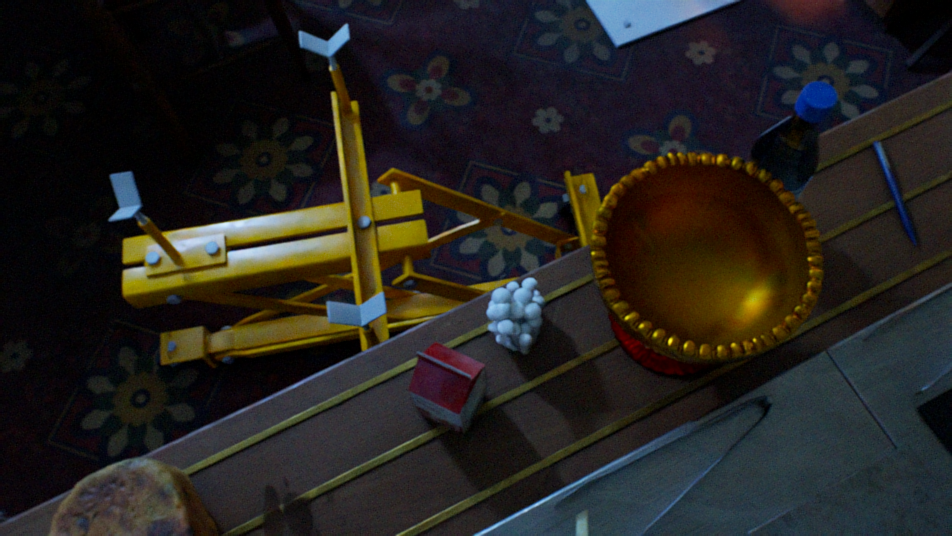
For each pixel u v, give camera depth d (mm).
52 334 1770
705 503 717
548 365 852
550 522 714
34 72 2072
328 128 1975
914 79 1987
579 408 832
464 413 761
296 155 1945
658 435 818
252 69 2056
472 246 1831
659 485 724
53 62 2084
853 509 704
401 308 1678
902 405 748
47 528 797
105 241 1862
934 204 918
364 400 841
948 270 884
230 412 1687
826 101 696
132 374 1727
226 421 836
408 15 2115
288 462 817
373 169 1923
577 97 1992
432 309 1676
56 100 2033
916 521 698
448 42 2075
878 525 698
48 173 1944
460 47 2067
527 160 1921
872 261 891
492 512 791
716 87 1993
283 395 846
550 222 1851
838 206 920
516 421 828
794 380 761
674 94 1988
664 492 722
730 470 728
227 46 2089
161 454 824
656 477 727
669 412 827
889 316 786
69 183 1930
